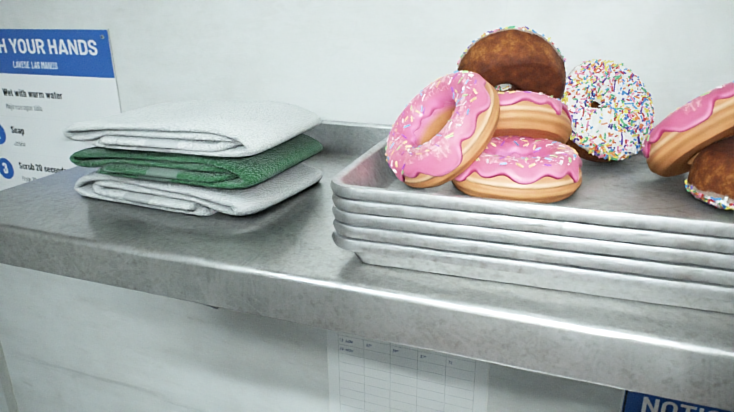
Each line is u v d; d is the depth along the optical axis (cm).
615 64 47.7
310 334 76.9
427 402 73.2
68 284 91.7
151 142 46.9
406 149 40.6
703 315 31.9
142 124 47.7
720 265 29.7
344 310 36.4
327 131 64.7
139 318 88.2
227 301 39.8
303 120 52.5
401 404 74.9
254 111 50.9
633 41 52.1
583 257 31.8
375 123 63.6
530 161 37.3
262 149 45.4
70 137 50.4
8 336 102.2
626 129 45.6
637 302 33.3
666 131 39.1
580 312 32.3
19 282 96.1
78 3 73.2
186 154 47.5
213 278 39.6
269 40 65.2
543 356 32.4
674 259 30.3
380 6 59.4
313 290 36.8
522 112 40.7
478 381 69.5
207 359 85.6
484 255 33.8
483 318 33.0
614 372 31.2
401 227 34.9
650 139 40.5
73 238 43.7
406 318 34.9
